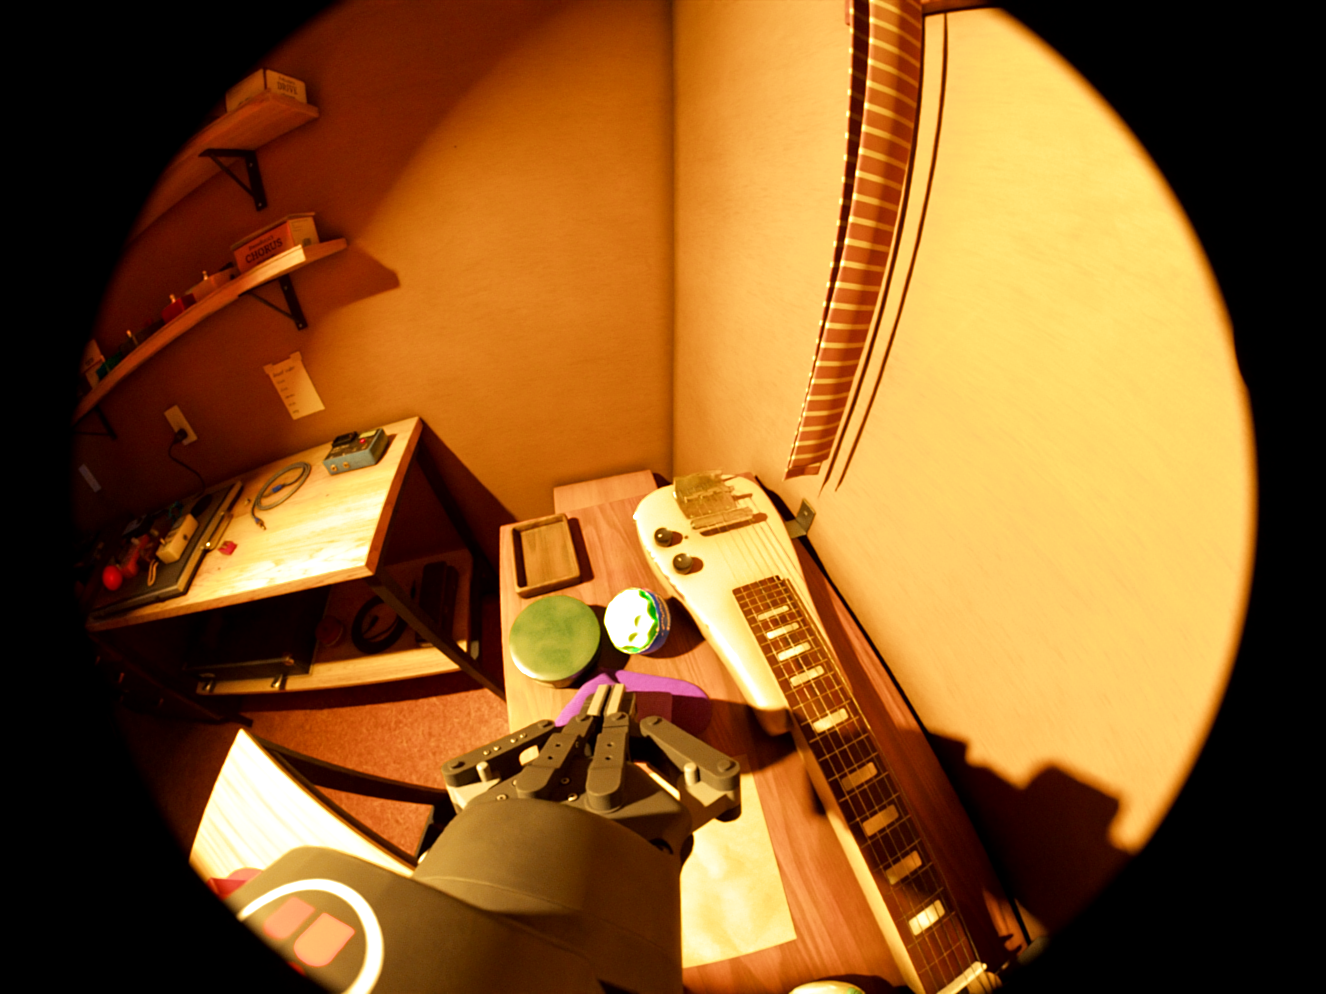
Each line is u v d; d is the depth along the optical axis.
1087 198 0.082
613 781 0.103
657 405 0.978
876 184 0.175
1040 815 0.147
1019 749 0.185
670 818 0.092
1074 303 0.120
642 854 0.068
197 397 0.472
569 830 0.066
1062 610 0.162
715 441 0.755
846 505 0.397
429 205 0.492
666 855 0.074
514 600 0.421
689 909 0.193
